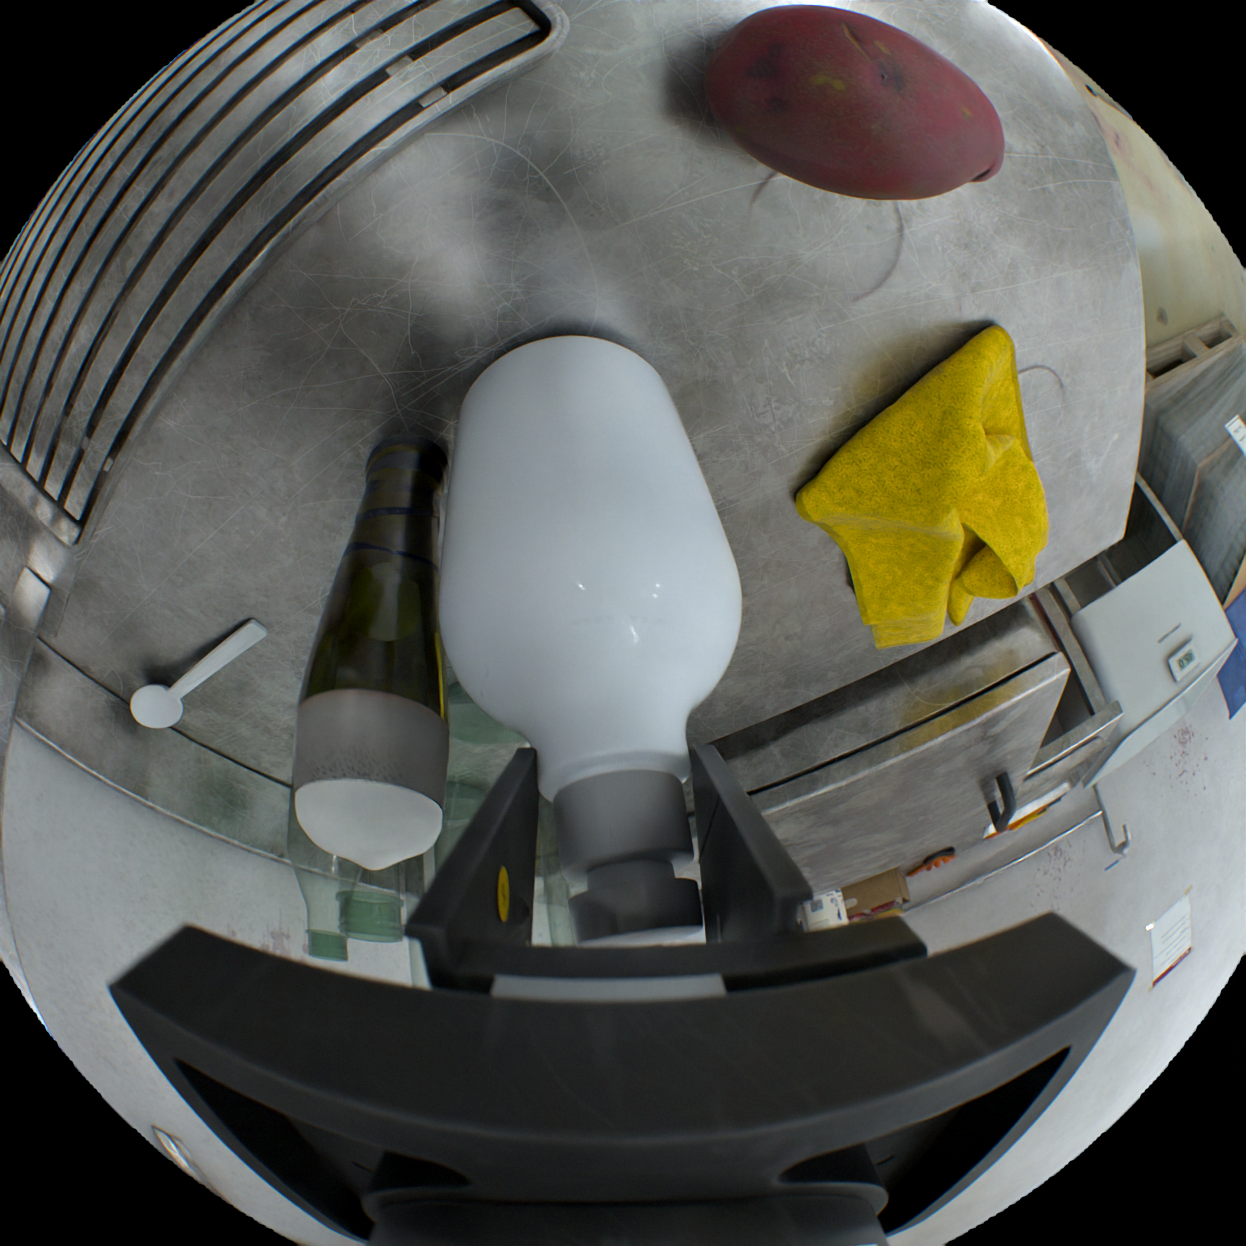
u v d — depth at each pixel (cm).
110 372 11.8
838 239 16.4
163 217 8.6
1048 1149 48.6
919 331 19.5
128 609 24.4
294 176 9.7
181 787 33.1
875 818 52.1
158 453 18.1
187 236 9.6
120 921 22.4
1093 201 12.3
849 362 20.7
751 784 44.4
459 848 7.2
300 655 30.0
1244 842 70.1
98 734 27.3
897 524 24.4
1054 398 22.2
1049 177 12.2
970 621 37.6
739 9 8.7
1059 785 109.6
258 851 37.2
